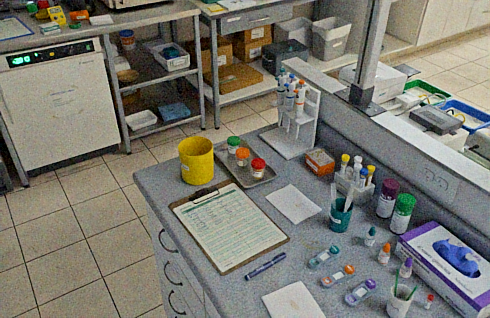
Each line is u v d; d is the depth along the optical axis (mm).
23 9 2668
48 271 2292
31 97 2516
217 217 1314
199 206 1352
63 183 2825
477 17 4384
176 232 1275
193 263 1190
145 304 2132
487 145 1521
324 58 3650
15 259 2356
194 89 3415
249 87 3340
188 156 1361
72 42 2477
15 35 2364
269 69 3499
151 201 1383
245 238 1249
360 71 1336
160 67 2987
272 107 3542
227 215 1320
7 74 2392
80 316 2089
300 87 1434
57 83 2548
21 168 2707
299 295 1103
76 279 2250
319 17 4127
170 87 3514
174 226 1293
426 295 1112
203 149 1469
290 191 1403
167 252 1530
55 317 2088
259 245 1229
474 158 1406
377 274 1159
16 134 2584
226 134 3246
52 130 2680
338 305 1087
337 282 1131
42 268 2308
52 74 2508
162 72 2930
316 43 3648
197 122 3374
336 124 1495
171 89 3489
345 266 1156
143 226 2530
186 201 1372
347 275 1143
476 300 1024
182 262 1385
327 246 1232
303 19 3923
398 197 1208
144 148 3114
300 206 1349
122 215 2598
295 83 1477
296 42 3535
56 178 2866
